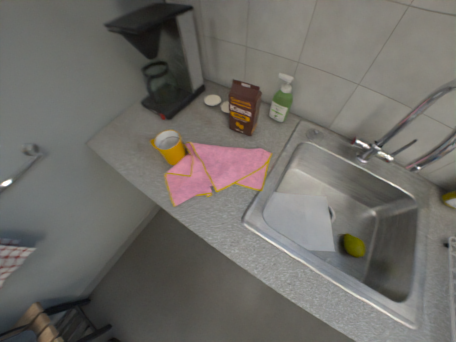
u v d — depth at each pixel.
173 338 0.938
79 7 0.389
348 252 0.519
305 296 0.354
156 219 1.328
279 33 0.452
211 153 0.543
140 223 1.219
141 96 0.733
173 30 0.469
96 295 1.048
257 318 0.992
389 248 0.474
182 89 0.683
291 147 0.563
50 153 0.517
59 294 0.809
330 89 0.494
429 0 0.239
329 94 0.507
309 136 0.579
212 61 0.673
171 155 0.481
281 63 0.521
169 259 1.179
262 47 0.514
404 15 0.271
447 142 0.214
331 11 0.343
